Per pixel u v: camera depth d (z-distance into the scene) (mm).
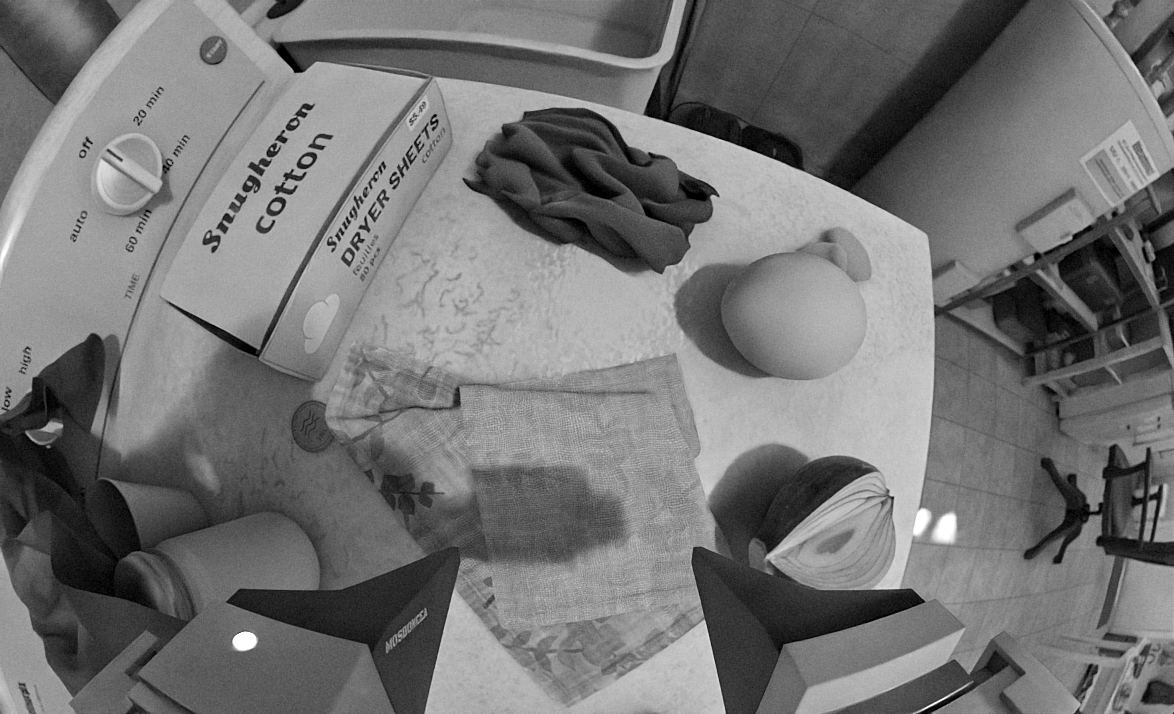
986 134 508
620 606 188
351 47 375
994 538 1067
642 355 220
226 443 198
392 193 203
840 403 219
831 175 1284
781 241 240
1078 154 315
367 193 183
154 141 173
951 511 1094
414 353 215
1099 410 893
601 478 192
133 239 180
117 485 126
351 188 174
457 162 242
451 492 196
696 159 251
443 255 228
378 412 206
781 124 1164
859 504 162
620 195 214
